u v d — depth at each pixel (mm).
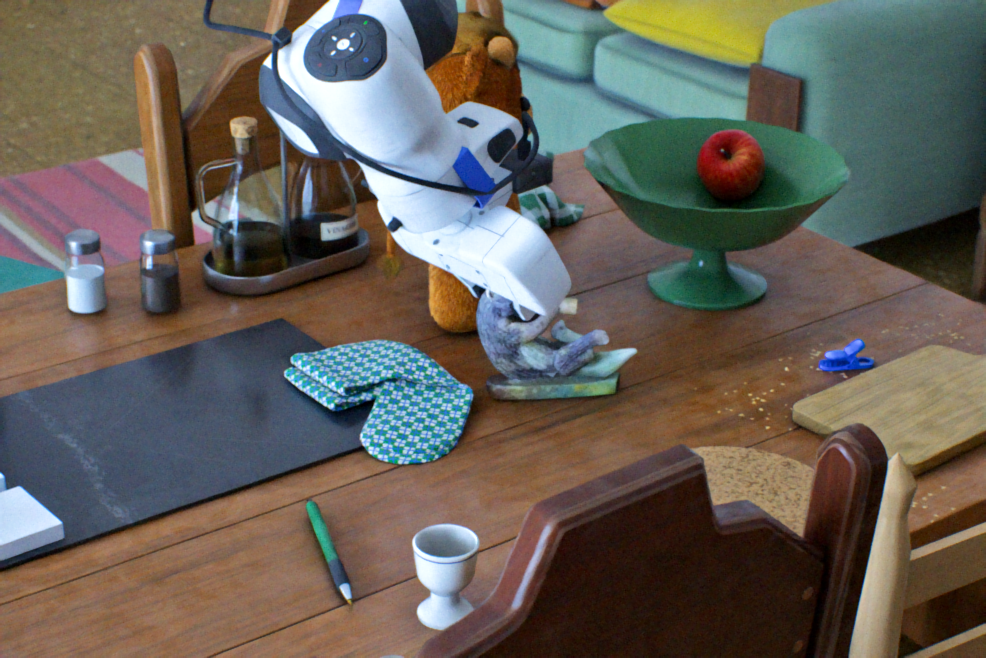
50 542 1474
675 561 1147
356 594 1427
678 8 3741
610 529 1088
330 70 1459
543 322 1679
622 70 3851
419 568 1375
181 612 1401
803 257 2032
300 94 1523
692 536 1147
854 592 1284
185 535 1497
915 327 1878
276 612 1404
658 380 1761
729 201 1983
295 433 1644
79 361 1769
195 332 1831
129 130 4563
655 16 3759
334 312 1879
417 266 1986
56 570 1448
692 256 1943
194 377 1736
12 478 1564
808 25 3420
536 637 1088
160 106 1974
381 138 1486
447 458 1619
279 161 2086
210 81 2025
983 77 3702
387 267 1855
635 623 1148
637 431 1670
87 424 1650
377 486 1573
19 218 4035
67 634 1372
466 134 1573
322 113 1502
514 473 1598
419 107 1488
